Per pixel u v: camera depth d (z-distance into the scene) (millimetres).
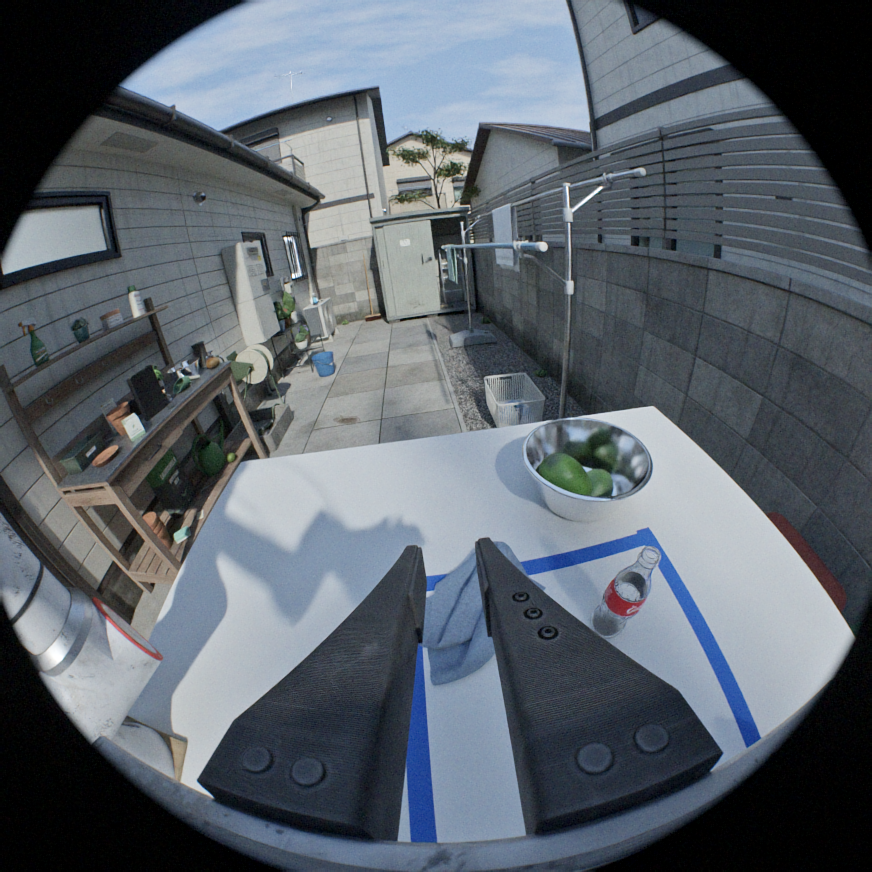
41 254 646
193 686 299
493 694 308
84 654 140
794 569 308
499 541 490
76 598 169
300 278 4592
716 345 990
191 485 1600
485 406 2575
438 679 326
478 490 630
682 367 1229
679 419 1311
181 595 441
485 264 4495
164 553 1039
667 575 396
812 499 584
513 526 541
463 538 533
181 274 1879
